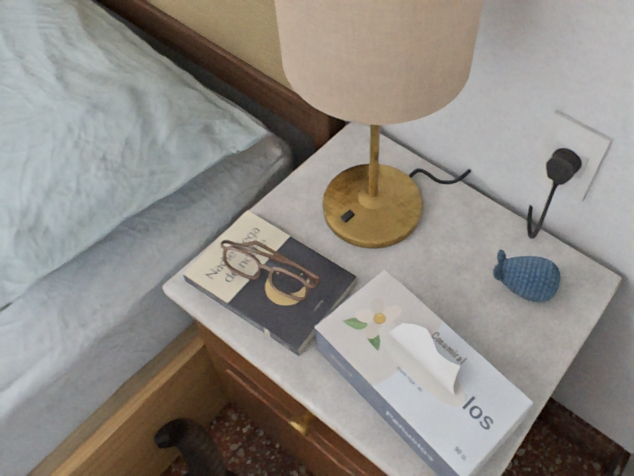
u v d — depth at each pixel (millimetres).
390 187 904
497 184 932
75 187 811
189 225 939
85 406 918
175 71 1000
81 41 946
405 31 544
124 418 967
